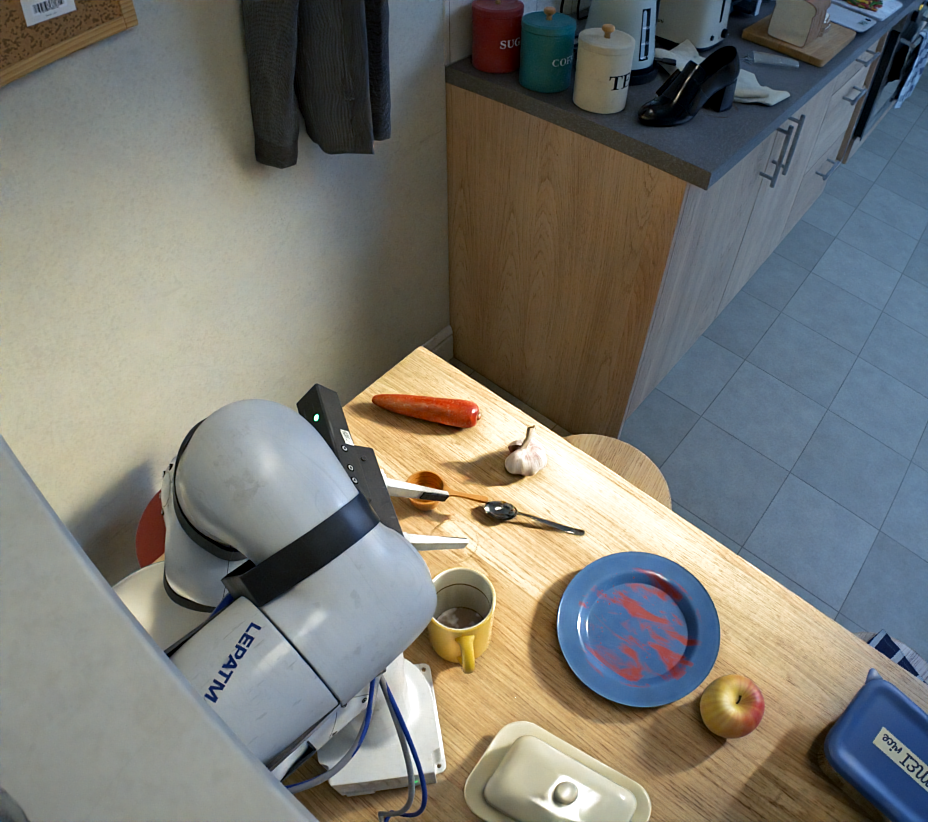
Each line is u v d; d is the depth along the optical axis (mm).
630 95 1296
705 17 1376
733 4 1607
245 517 330
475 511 912
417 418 1008
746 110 1277
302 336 1524
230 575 385
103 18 793
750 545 1682
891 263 2401
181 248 1137
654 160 1185
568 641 781
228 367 1391
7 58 726
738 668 770
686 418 1937
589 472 948
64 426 1130
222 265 1232
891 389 2003
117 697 110
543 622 815
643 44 1269
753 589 833
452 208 1661
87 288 1028
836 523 1713
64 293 998
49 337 1016
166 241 1104
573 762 658
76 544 139
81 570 125
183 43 918
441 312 1927
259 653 315
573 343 1667
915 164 2897
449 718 744
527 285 1651
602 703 751
